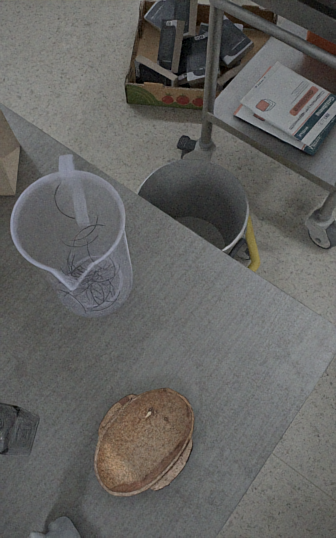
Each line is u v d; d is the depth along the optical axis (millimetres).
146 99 1853
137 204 712
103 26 2029
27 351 639
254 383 618
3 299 666
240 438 596
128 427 597
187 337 641
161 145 1819
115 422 584
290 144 1475
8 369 632
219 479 580
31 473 587
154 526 564
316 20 1019
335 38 1074
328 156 1457
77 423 606
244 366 626
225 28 1816
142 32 1985
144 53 1968
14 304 663
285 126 1453
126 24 2029
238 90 1550
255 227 1691
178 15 1786
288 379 619
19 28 2037
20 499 578
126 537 561
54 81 1934
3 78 1946
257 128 1498
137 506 572
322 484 1402
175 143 1820
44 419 609
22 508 574
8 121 769
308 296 1599
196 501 573
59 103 1896
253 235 1557
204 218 1597
